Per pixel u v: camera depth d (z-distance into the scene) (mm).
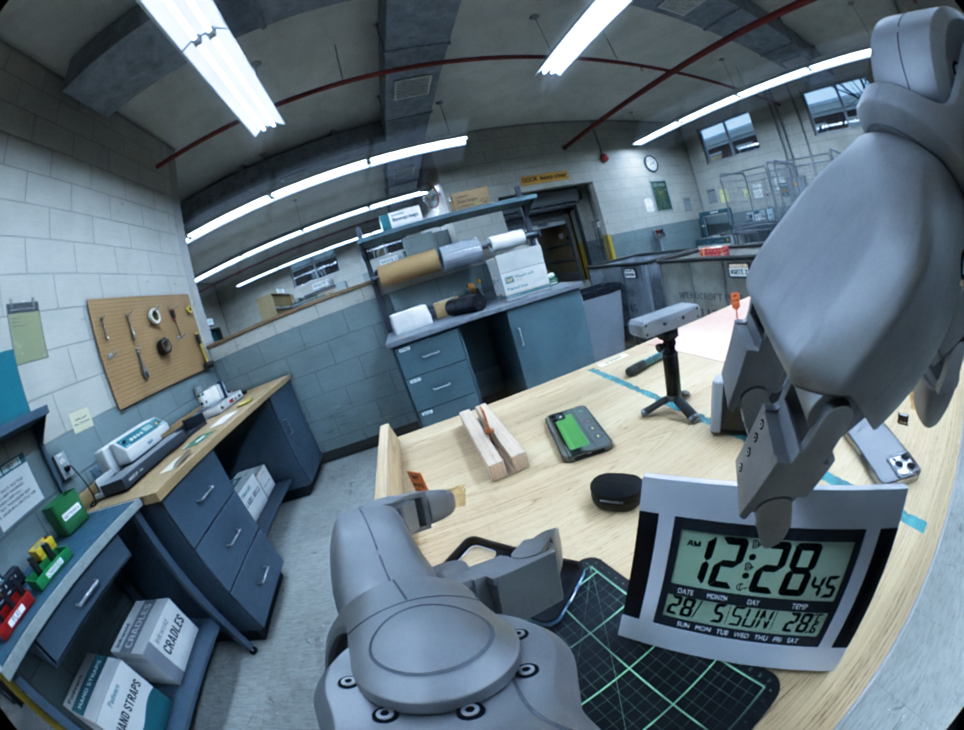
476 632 54
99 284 1083
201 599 794
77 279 891
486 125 4445
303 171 3284
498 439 549
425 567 105
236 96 1309
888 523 79
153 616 602
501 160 4740
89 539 447
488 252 2748
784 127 3178
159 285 1731
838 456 248
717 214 5539
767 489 79
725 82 3211
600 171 5155
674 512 187
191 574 832
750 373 116
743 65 2567
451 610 64
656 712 125
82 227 901
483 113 3985
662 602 182
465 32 2075
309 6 1017
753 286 98
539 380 2368
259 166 3045
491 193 4812
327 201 5632
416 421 2866
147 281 1585
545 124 4770
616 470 423
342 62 2021
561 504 396
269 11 911
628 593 202
